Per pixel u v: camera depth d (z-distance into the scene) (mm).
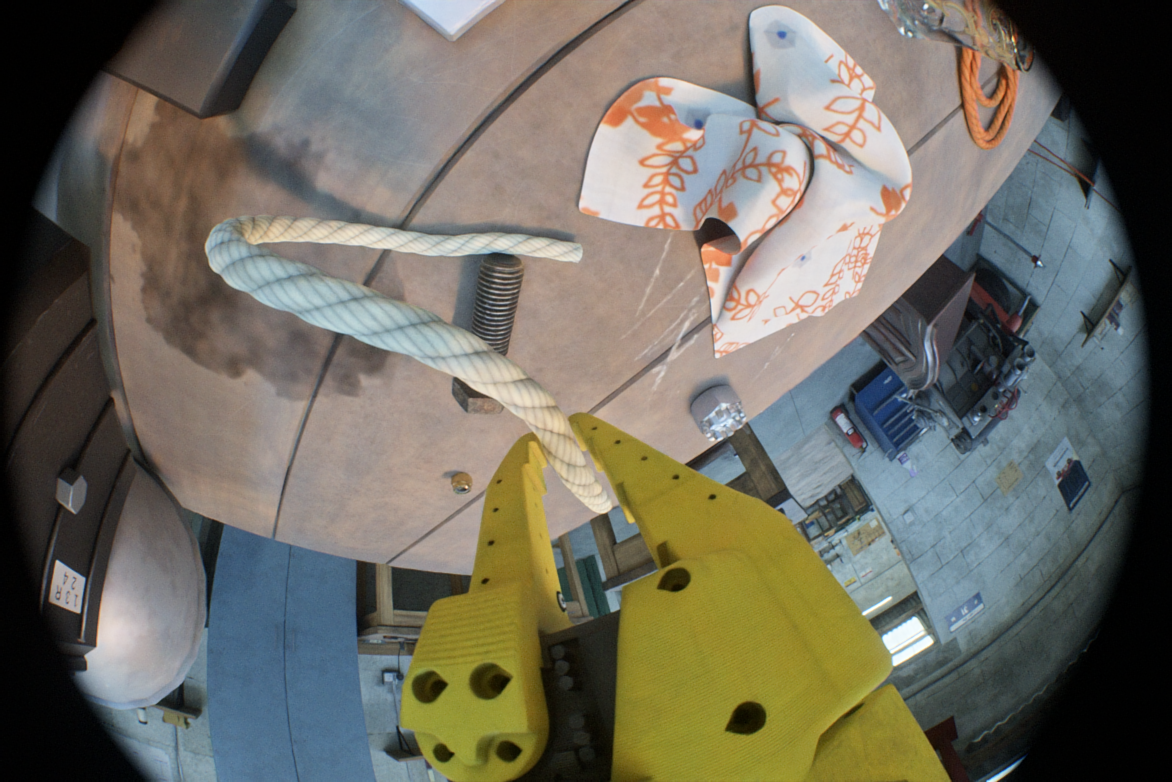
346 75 77
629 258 187
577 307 205
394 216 135
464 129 114
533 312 200
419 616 1430
